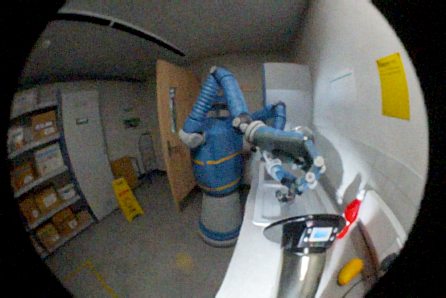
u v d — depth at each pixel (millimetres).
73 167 849
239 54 1570
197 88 1831
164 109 1234
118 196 1261
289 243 204
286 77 860
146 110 2468
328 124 613
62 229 439
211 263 860
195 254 963
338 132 495
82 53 546
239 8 596
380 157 173
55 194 535
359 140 311
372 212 139
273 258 274
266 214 494
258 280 206
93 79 1207
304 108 880
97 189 1179
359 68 219
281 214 475
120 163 1990
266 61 1477
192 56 1603
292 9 466
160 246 1011
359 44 148
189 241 1131
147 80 2255
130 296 303
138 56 1227
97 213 1091
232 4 547
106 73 1342
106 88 1541
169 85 1246
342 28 191
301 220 198
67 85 780
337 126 503
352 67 263
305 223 191
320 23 341
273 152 377
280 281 140
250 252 316
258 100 1695
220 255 955
